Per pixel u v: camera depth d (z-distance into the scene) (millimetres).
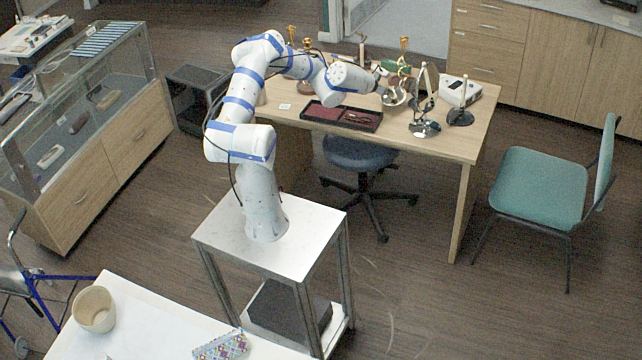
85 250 2579
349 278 2046
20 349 2007
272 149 1474
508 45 3095
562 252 2669
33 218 2225
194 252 2609
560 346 2276
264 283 2326
